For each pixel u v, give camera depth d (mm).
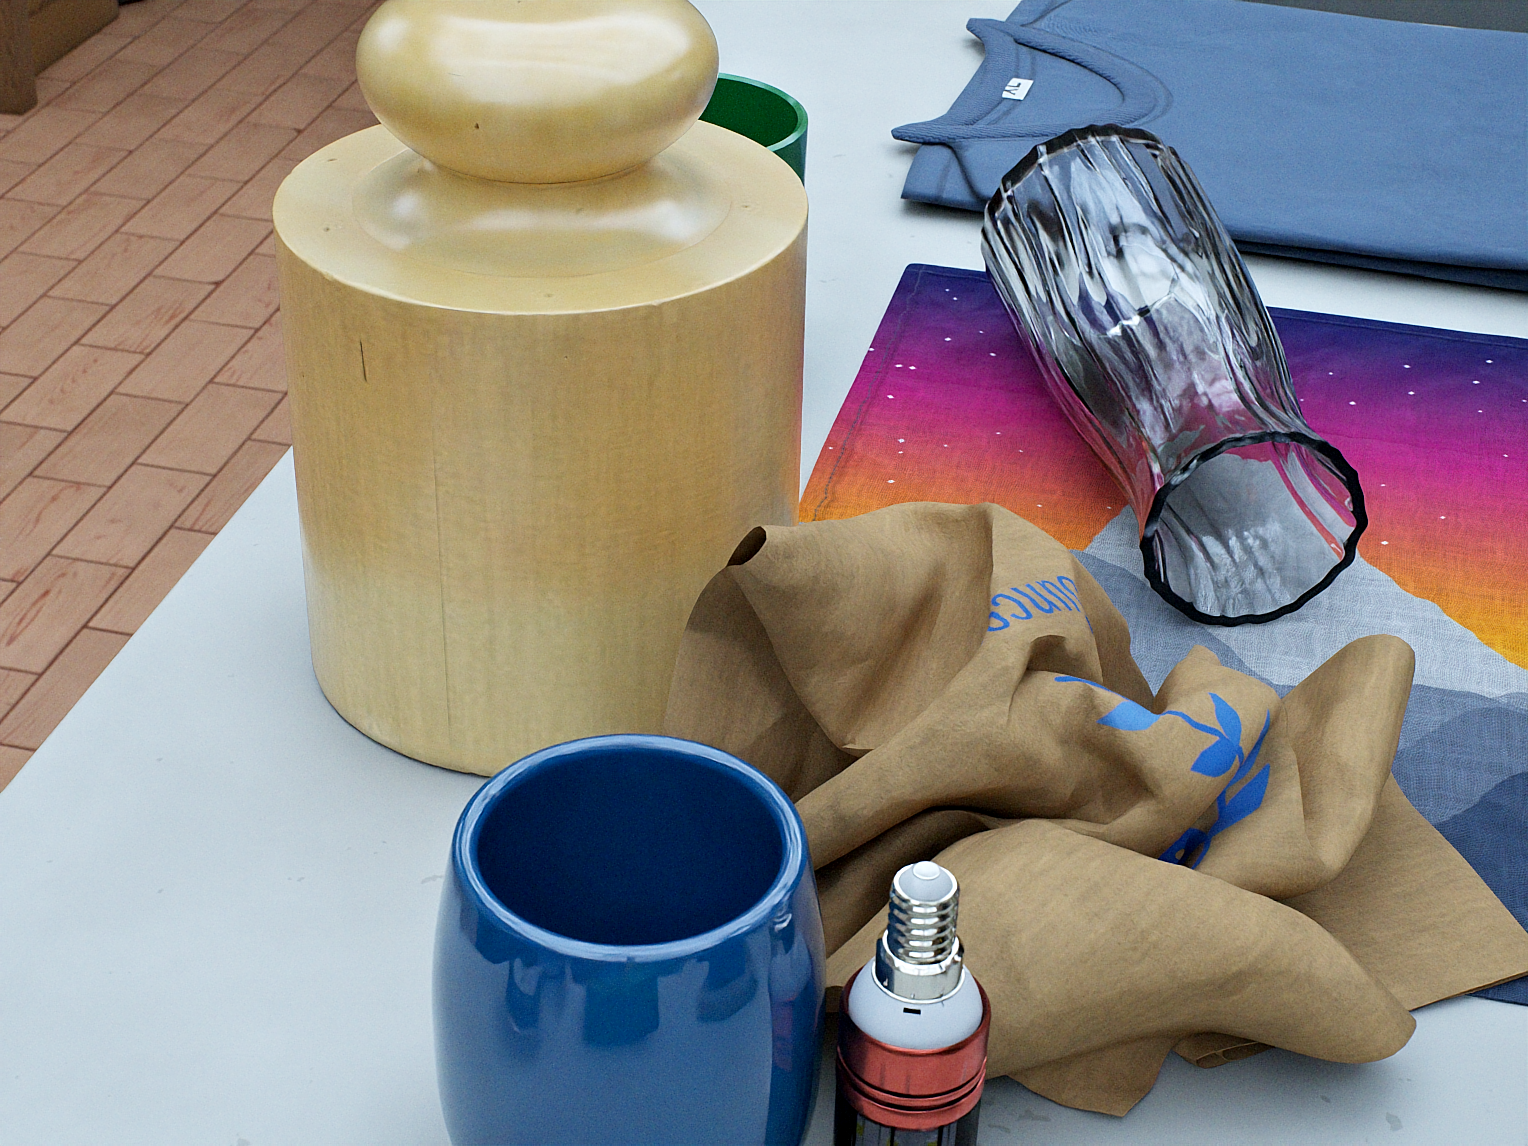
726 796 529
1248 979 551
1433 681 729
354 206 652
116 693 704
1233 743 577
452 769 676
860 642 601
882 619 606
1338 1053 567
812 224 994
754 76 1130
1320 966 561
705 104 632
